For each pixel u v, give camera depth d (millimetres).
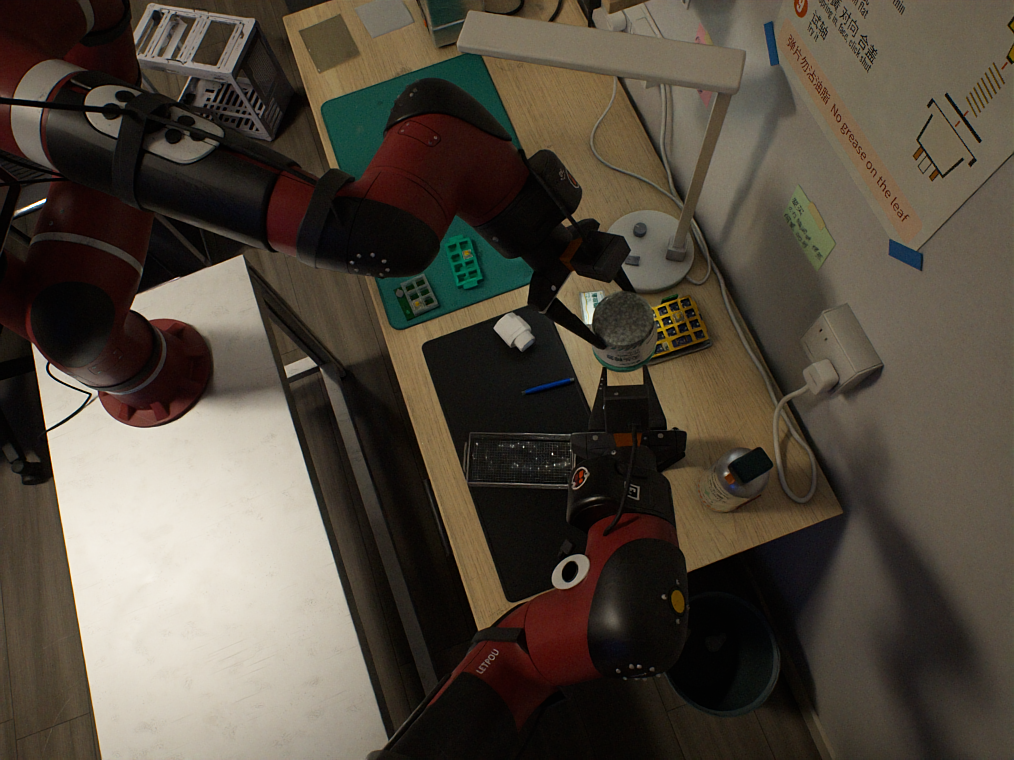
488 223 644
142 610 1100
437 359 1082
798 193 812
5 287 860
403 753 506
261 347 1232
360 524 1754
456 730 529
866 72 627
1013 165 513
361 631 1098
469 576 974
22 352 1989
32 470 1807
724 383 1036
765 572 1469
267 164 530
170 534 1136
